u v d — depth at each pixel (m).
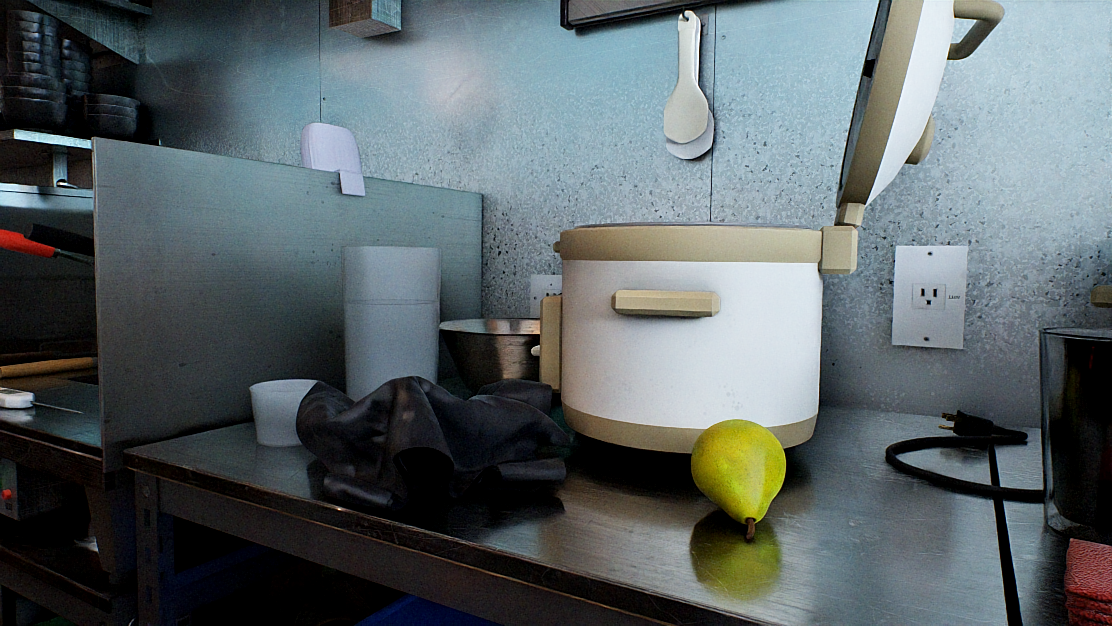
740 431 0.508
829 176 0.910
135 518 0.718
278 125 1.447
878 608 0.381
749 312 0.595
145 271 0.707
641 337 0.609
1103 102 0.764
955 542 0.473
